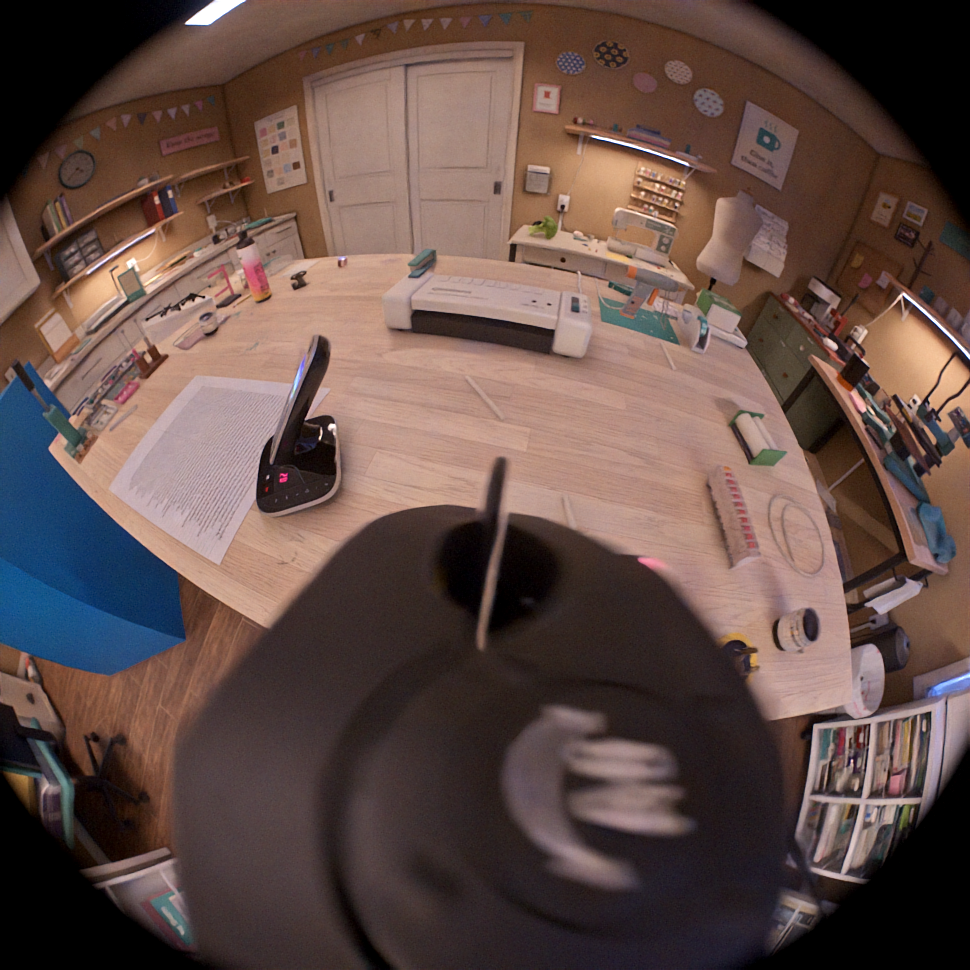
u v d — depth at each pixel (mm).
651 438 408
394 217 1886
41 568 317
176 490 328
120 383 493
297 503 299
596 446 393
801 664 224
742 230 1072
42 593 313
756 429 387
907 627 483
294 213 1811
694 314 632
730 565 303
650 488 360
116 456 359
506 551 90
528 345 492
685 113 771
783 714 195
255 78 683
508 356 494
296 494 305
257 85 748
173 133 639
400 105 1107
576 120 974
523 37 604
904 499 511
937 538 382
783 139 560
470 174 1559
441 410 417
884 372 787
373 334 527
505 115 1148
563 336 461
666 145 927
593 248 1509
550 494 350
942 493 412
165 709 725
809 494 369
